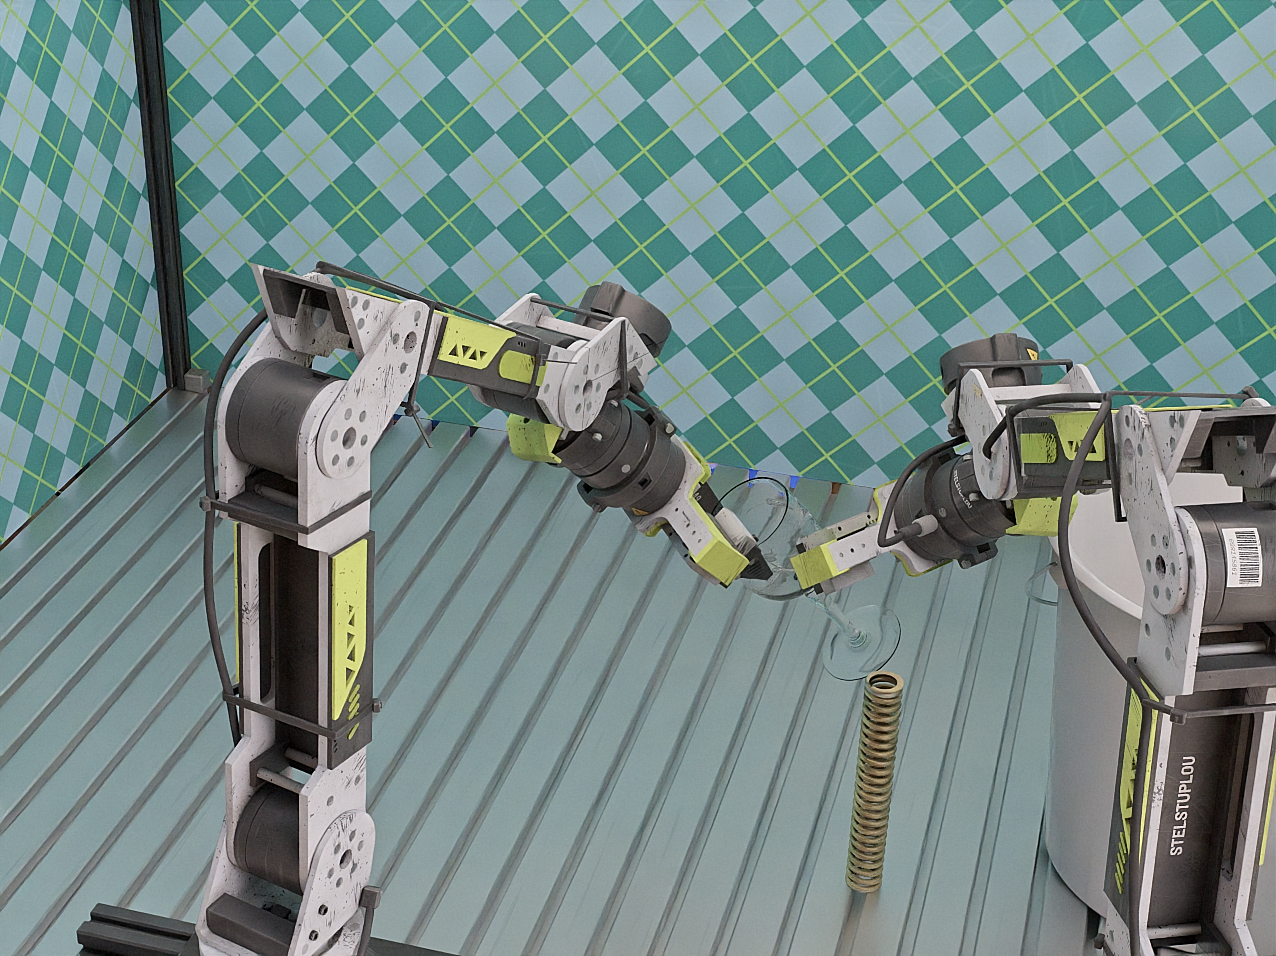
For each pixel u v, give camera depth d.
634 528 1.847
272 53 1.851
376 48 1.821
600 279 1.871
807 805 1.490
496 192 1.857
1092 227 1.726
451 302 1.924
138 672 1.628
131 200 1.904
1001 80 1.687
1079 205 1.720
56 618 1.674
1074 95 1.677
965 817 1.483
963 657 1.661
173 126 1.913
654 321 1.340
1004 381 1.264
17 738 1.536
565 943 1.357
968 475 1.248
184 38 1.867
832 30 1.705
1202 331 1.743
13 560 1.749
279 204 1.923
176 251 1.969
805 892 1.425
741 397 1.890
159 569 1.743
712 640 1.672
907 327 1.813
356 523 1.089
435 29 1.798
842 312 1.823
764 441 1.906
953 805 1.494
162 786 1.488
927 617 1.712
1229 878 1.049
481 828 1.457
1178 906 1.071
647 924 1.375
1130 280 1.739
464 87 1.817
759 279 1.829
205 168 1.926
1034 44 1.666
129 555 1.761
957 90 1.701
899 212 1.765
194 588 1.719
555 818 1.469
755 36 1.724
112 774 1.499
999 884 1.420
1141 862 1.017
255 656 1.135
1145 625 1.001
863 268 1.798
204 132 1.908
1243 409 1.000
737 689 1.613
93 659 1.636
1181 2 1.620
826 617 1.707
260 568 1.125
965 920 1.388
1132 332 1.760
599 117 1.796
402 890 1.398
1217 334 1.741
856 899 1.420
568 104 1.798
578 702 1.592
